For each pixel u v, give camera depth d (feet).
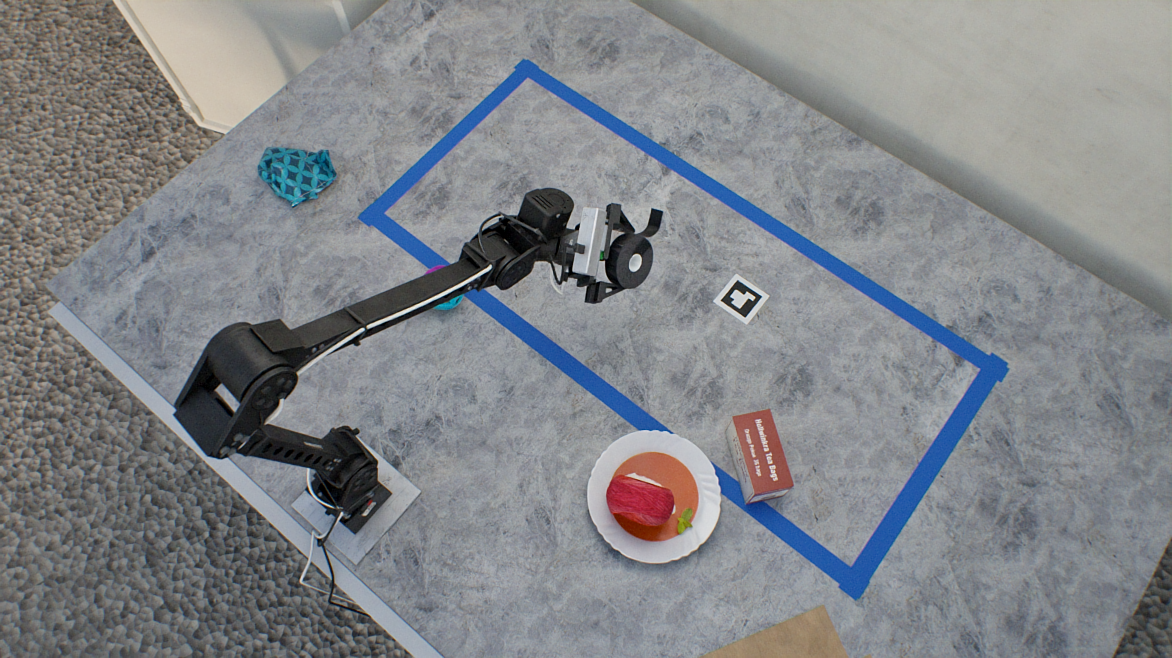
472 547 4.403
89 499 6.922
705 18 6.117
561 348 4.891
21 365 7.437
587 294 4.146
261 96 7.691
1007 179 5.369
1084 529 4.442
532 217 3.752
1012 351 4.885
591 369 4.835
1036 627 4.231
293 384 2.922
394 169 5.433
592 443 4.646
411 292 3.377
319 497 4.016
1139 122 4.471
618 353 4.878
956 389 4.783
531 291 5.052
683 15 6.250
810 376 4.817
